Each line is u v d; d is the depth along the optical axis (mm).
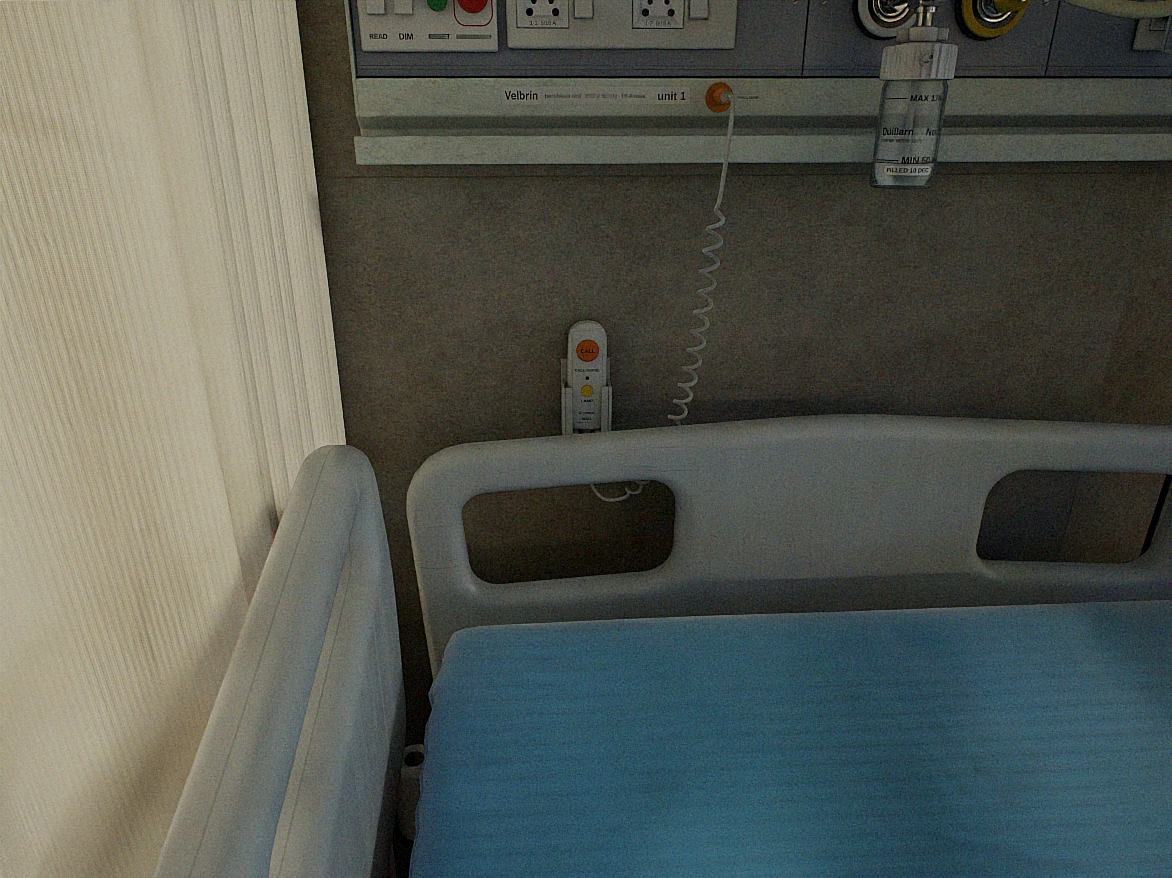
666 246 921
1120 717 697
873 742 675
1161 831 617
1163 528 938
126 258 469
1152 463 874
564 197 894
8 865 464
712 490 855
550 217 901
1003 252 947
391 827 692
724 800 632
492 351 956
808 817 622
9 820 492
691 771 652
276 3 697
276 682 435
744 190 903
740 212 912
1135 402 1032
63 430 497
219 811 375
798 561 895
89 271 465
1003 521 1089
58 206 451
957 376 1004
